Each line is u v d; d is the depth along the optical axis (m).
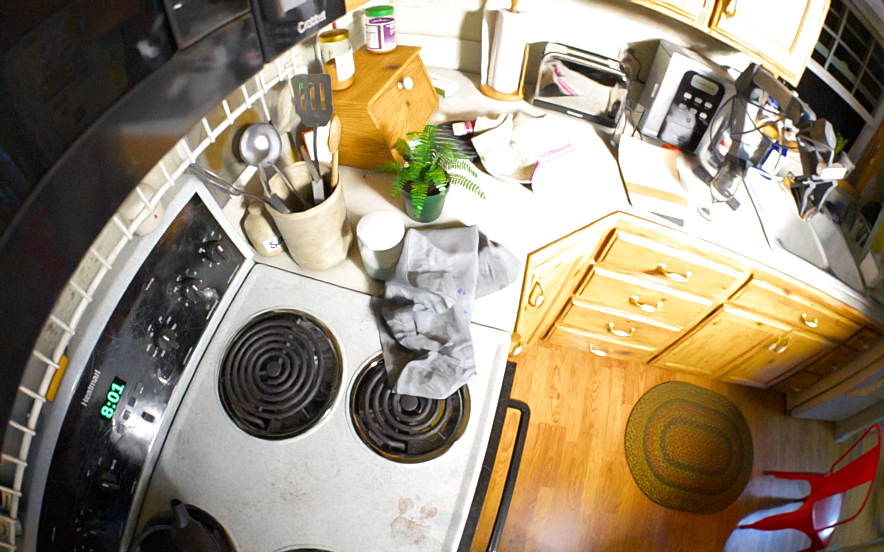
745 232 0.790
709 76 0.737
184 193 0.468
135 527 0.395
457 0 0.975
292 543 0.405
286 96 0.727
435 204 0.707
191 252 0.499
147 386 0.423
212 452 0.473
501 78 1.031
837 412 1.001
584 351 1.556
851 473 0.478
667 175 0.888
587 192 0.831
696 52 0.815
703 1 0.493
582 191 0.832
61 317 0.303
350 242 0.698
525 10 0.943
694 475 1.171
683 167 0.934
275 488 0.453
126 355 0.384
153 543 0.301
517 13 0.854
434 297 0.615
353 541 0.417
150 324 0.430
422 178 0.684
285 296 0.647
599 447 1.303
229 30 0.142
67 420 0.268
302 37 0.206
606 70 0.854
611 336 1.295
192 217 0.489
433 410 0.528
